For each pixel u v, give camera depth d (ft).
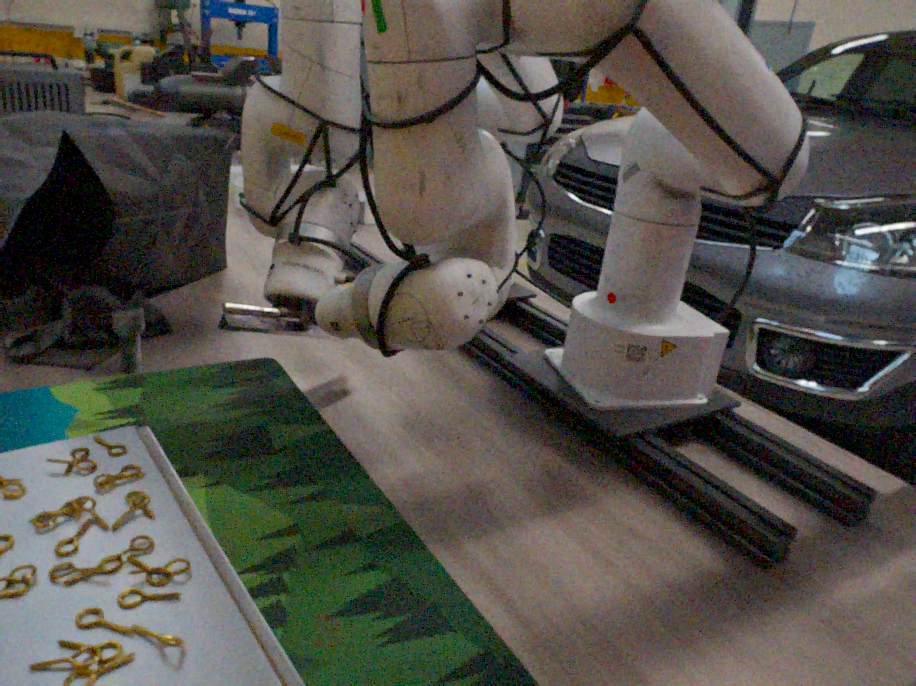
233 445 1.861
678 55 1.327
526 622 1.379
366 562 1.486
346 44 2.097
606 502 1.806
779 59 25.673
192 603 1.317
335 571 1.450
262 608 1.331
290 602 1.354
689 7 1.296
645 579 1.536
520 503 1.762
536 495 1.803
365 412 2.126
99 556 1.405
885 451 6.981
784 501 1.894
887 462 7.062
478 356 2.571
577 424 2.125
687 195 1.979
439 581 1.455
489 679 1.230
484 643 1.308
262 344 2.523
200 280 3.113
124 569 1.380
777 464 1.981
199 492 1.652
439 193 1.567
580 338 2.129
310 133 2.177
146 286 2.741
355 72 2.170
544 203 3.078
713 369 2.149
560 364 2.290
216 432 1.913
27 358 2.178
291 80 2.128
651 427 1.982
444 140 1.524
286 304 2.241
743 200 1.658
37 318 2.347
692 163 1.754
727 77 1.396
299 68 2.098
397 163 1.552
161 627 1.253
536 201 8.606
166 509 1.572
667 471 1.826
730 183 1.608
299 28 2.047
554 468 1.937
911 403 6.162
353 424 2.049
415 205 1.575
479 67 1.631
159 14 18.222
